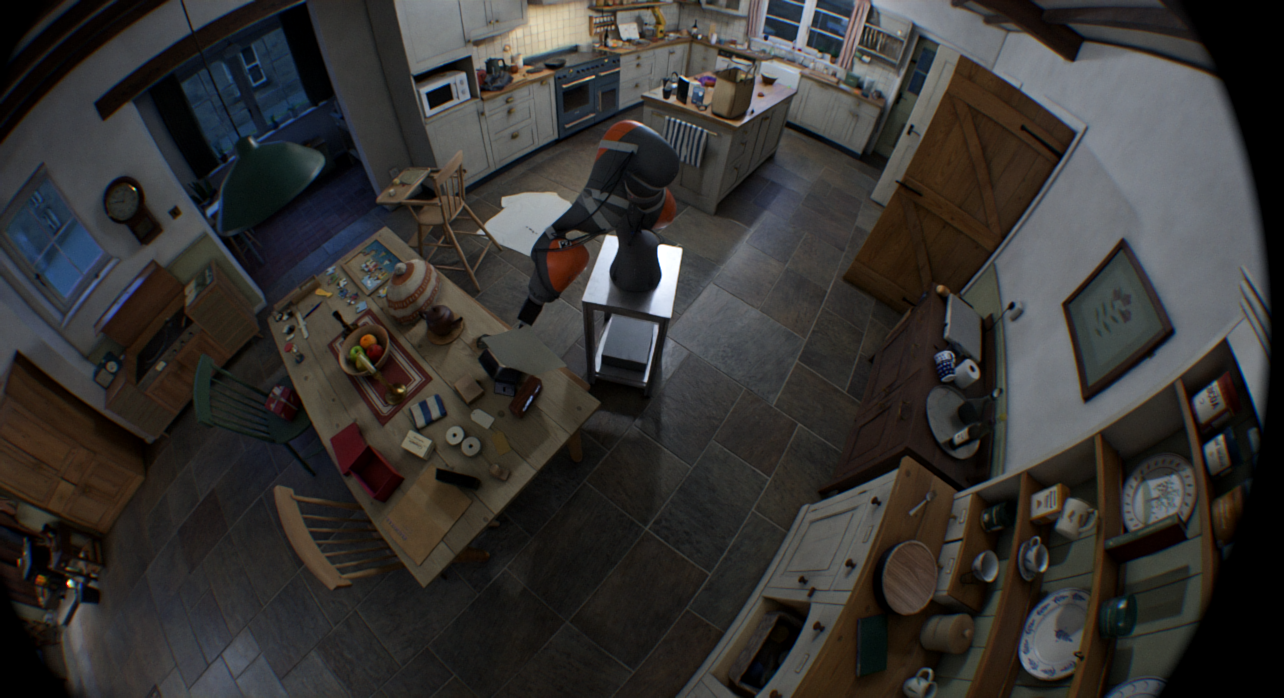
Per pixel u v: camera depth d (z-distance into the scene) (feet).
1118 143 1.698
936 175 5.732
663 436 6.622
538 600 4.880
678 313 8.305
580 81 11.312
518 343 4.056
